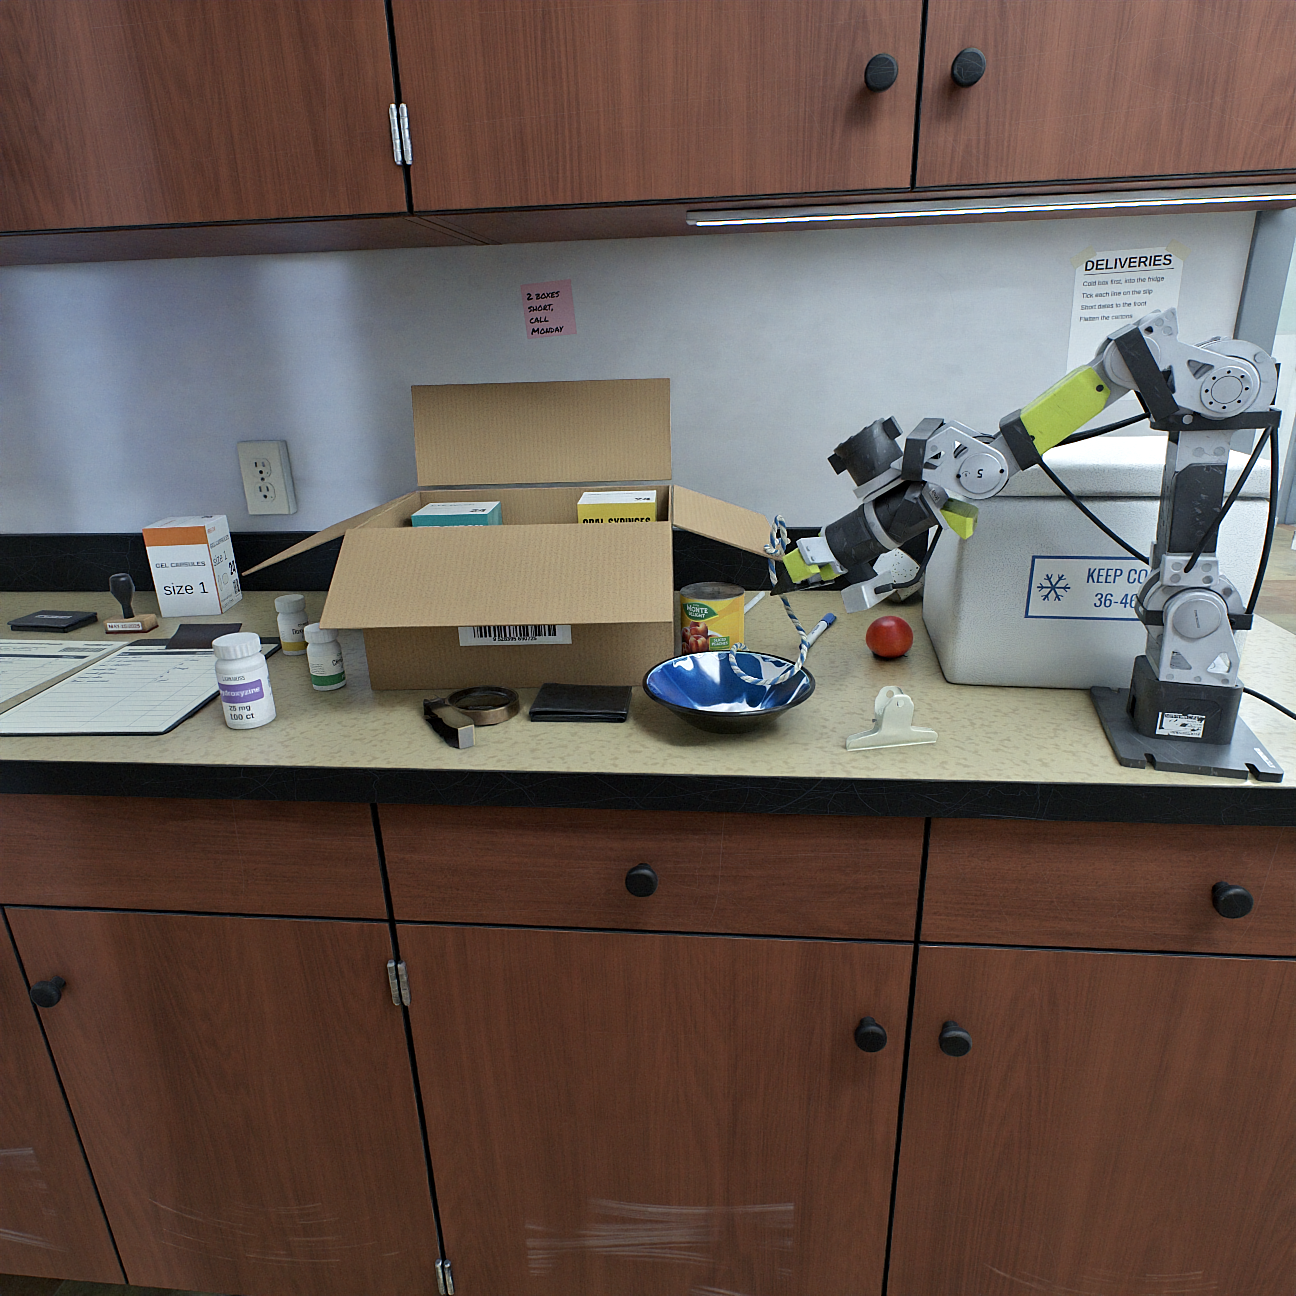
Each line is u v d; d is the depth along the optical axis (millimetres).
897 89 865
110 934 953
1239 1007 839
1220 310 1193
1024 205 948
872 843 818
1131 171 868
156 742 900
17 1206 1127
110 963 967
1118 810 766
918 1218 974
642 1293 1063
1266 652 1050
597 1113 970
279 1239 1097
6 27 927
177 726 935
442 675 1009
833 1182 969
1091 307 1207
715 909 861
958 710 916
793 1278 1027
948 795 778
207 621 1305
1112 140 861
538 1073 958
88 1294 1249
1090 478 880
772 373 1280
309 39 902
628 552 913
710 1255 1028
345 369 1341
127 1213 1109
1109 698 911
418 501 1207
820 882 839
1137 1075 878
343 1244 1088
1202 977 831
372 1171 1038
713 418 1311
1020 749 826
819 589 1362
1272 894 794
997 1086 900
